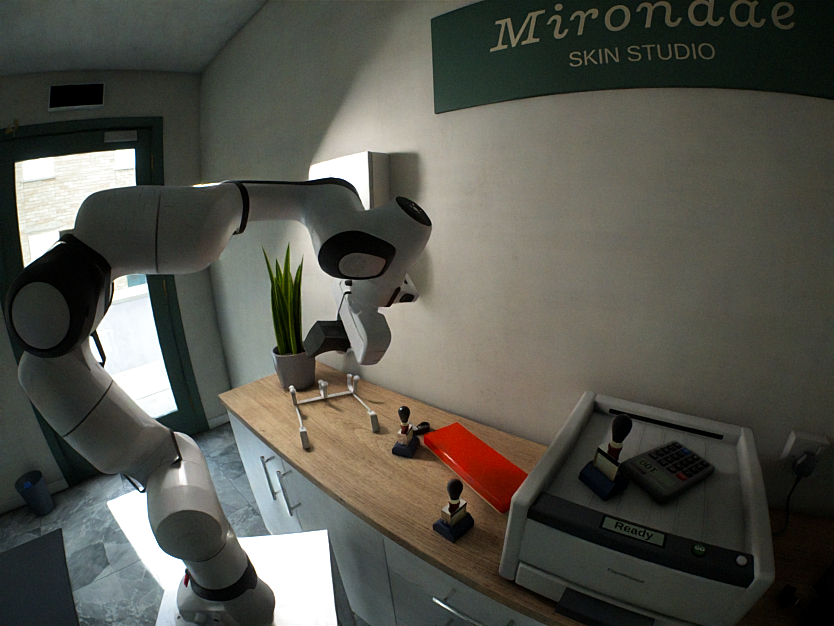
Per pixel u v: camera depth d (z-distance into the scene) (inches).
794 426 17.80
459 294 36.24
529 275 30.87
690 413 23.81
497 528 23.58
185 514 13.82
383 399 43.70
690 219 21.07
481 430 36.44
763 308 18.69
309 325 56.07
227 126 62.01
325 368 53.10
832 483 15.28
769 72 13.52
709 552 11.26
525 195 29.17
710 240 20.45
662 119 20.26
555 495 18.14
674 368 24.20
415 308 40.55
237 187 16.86
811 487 16.67
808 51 10.85
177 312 77.79
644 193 22.84
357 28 35.42
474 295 35.12
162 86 62.24
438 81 30.60
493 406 36.81
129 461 13.84
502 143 29.12
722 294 20.66
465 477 28.60
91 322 11.18
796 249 16.16
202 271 82.00
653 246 23.43
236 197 16.53
